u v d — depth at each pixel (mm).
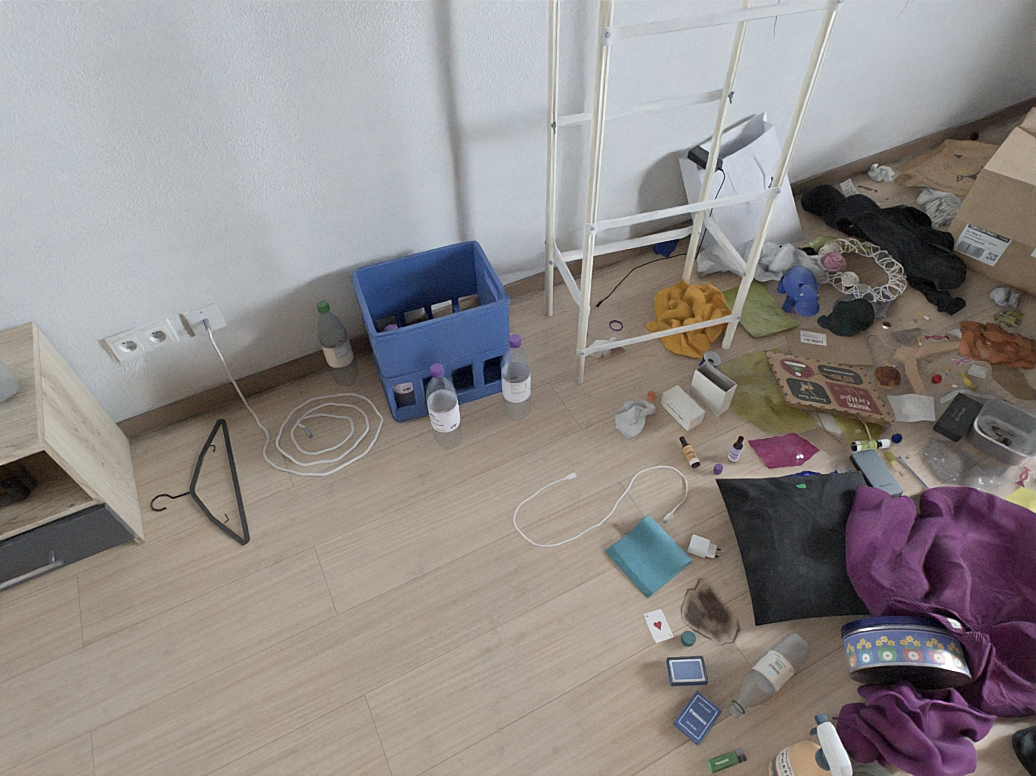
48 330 1557
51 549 1504
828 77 2177
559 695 1408
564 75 1721
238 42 1329
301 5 1335
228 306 1735
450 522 1673
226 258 1639
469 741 1355
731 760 1313
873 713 1262
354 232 1756
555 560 1602
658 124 1981
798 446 1786
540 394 1931
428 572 1589
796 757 1176
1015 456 1706
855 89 2279
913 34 2223
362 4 1385
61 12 1171
